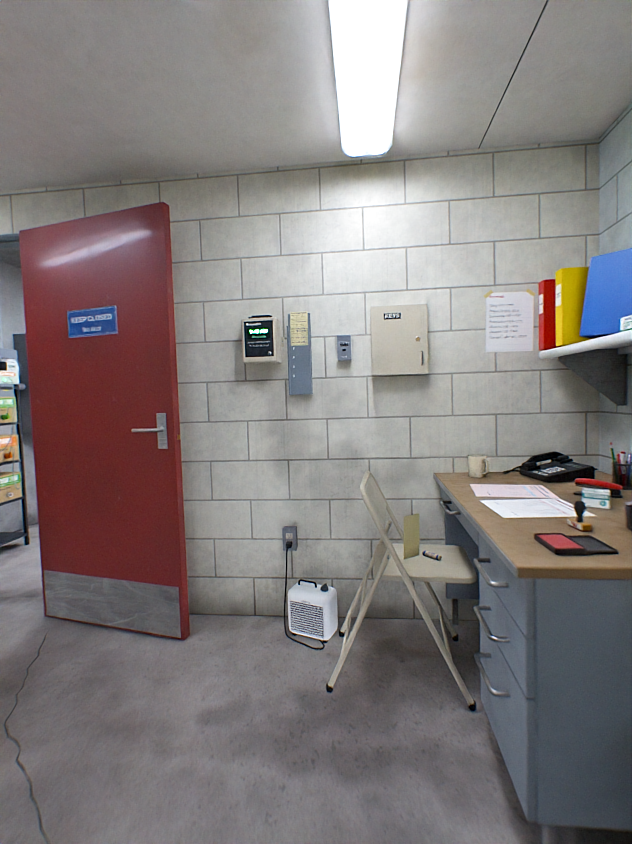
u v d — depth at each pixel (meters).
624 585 0.935
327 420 2.124
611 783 0.960
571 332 1.658
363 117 1.614
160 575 2.017
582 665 0.953
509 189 1.980
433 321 2.046
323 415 2.124
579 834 1.081
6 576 2.830
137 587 2.062
